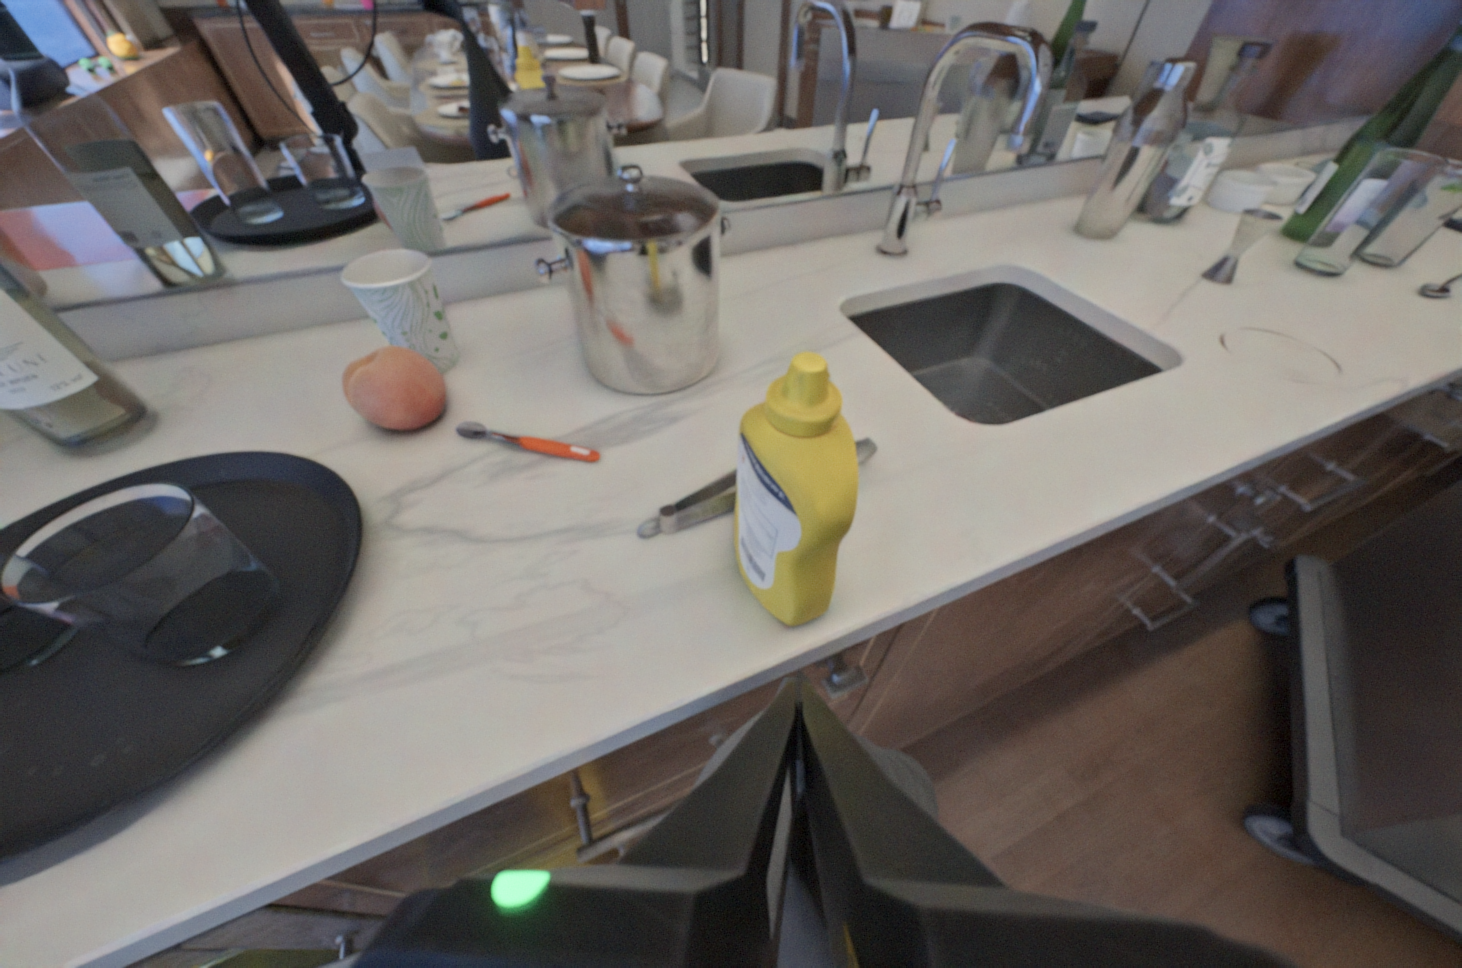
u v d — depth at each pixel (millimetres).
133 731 301
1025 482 457
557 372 562
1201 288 720
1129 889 980
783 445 261
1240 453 486
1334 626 1115
